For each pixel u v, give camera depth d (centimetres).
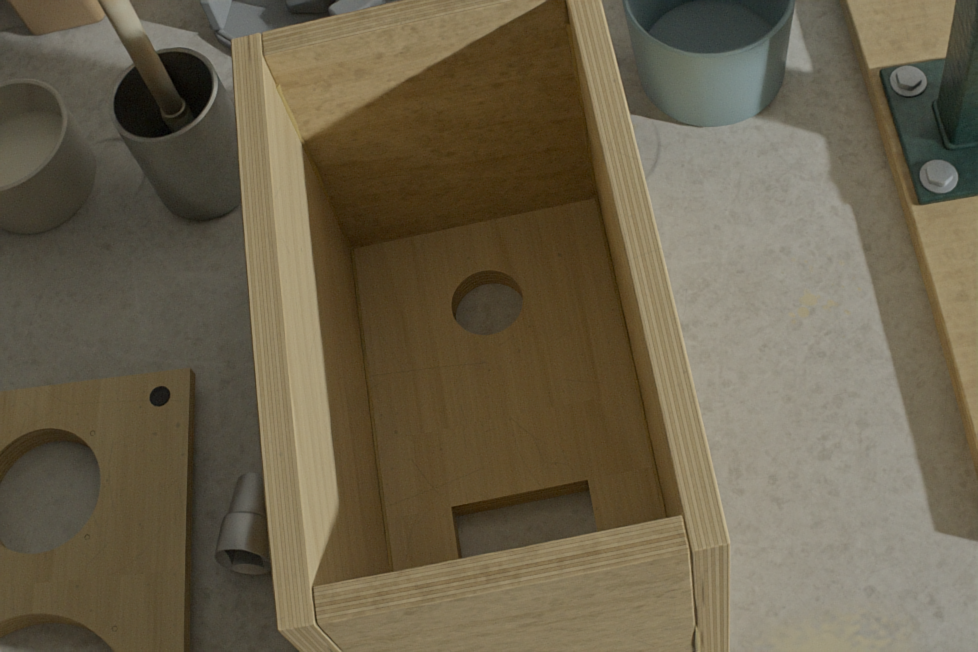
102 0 73.5
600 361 76.0
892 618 69.1
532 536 73.8
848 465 73.0
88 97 91.2
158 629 72.4
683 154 82.8
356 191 76.5
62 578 74.4
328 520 59.8
